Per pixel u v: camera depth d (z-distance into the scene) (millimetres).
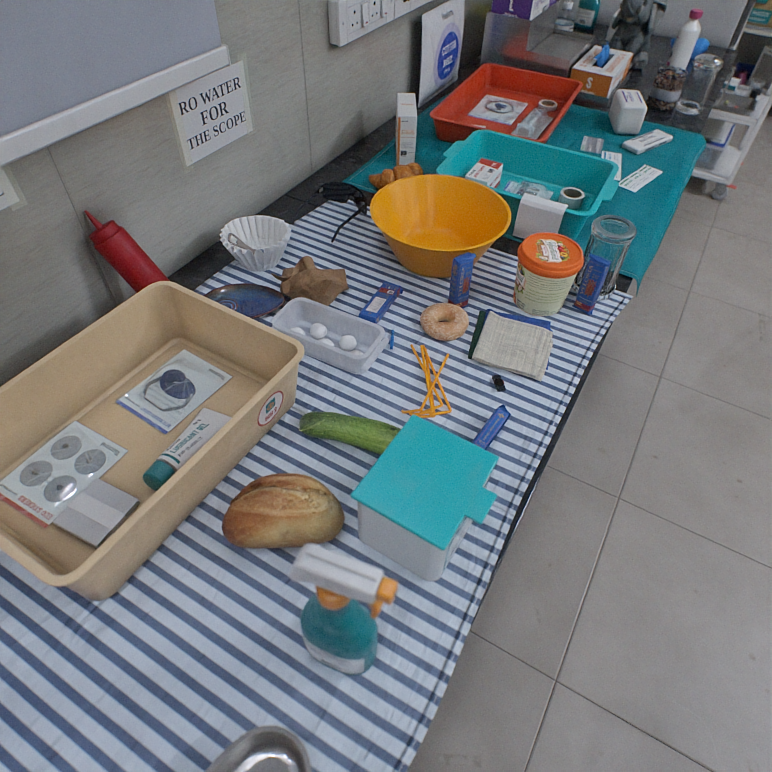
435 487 650
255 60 1058
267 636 640
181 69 846
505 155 1355
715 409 1998
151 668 614
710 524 1691
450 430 845
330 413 811
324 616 529
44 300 872
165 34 808
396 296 1036
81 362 815
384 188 1113
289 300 1036
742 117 2665
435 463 672
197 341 934
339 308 1025
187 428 812
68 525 710
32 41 661
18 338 859
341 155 1422
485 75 1714
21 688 597
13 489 752
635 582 1563
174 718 583
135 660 619
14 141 681
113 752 562
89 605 657
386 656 630
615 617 1497
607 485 1772
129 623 645
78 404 833
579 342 984
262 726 548
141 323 883
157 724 579
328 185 1239
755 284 2497
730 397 2039
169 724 579
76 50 709
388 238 1032
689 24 1758
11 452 767
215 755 563
